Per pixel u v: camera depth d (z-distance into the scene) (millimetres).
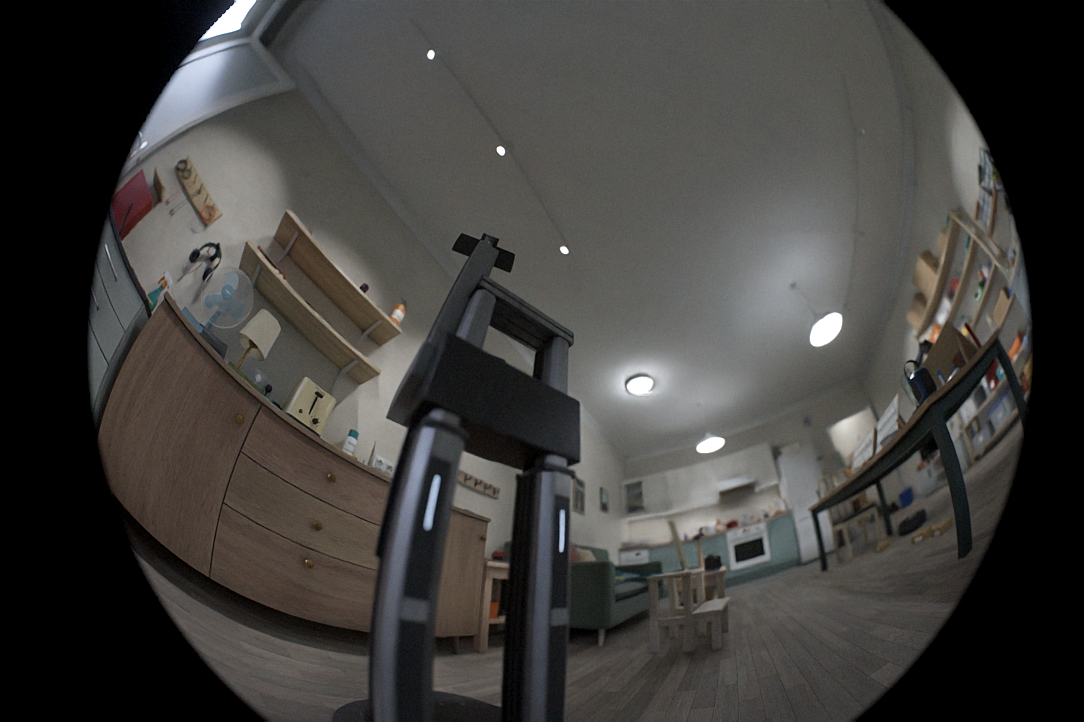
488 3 890
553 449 592
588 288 2633
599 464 4240
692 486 4130
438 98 1412
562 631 346
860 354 3111
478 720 199
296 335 1075
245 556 317
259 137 766
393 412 645
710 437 3431
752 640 673
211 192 534
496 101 1474
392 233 1903
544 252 2376
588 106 1504
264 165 859
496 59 1238
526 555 458
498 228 2215
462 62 1229
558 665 293
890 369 2469
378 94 1294
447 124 1570
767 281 2415
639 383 3527
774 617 866
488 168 1846
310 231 1061
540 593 387
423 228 2163
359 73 1114
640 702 401
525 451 586
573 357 3324
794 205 1798
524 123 1603
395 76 1217
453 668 622
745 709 187
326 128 1311
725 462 4076
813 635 414
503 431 534
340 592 548
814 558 2119
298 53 726
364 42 918
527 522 508
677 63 1188
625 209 2065
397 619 224
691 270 2423
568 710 388
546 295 2705
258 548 376
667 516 4275
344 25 721
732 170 1712
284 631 297
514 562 470
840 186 1521
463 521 1216
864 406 3203
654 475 4603
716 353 3205
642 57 1196
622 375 3540
